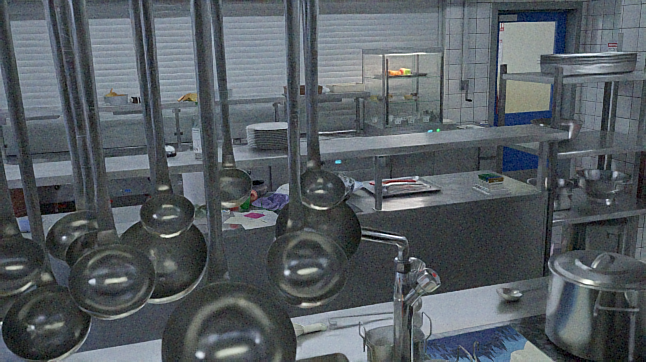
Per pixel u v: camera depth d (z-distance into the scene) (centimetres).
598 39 609.8
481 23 589.4
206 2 53.9
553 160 337.4
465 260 332.7
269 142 289.1
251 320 67.2
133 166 260.3
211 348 66.3
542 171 335.7
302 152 280.8
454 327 176.5
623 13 391.6
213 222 60.6
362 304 320.0
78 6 50.9
